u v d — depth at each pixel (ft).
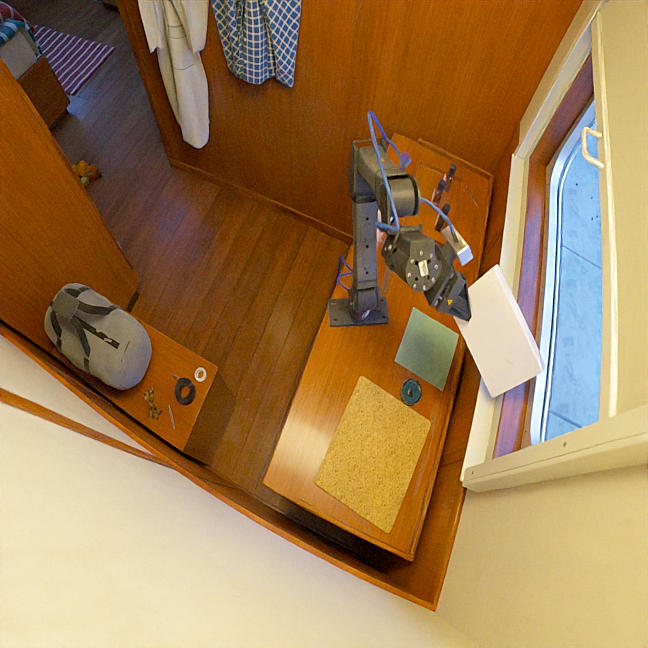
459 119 4.178
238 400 6.005
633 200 1.300
